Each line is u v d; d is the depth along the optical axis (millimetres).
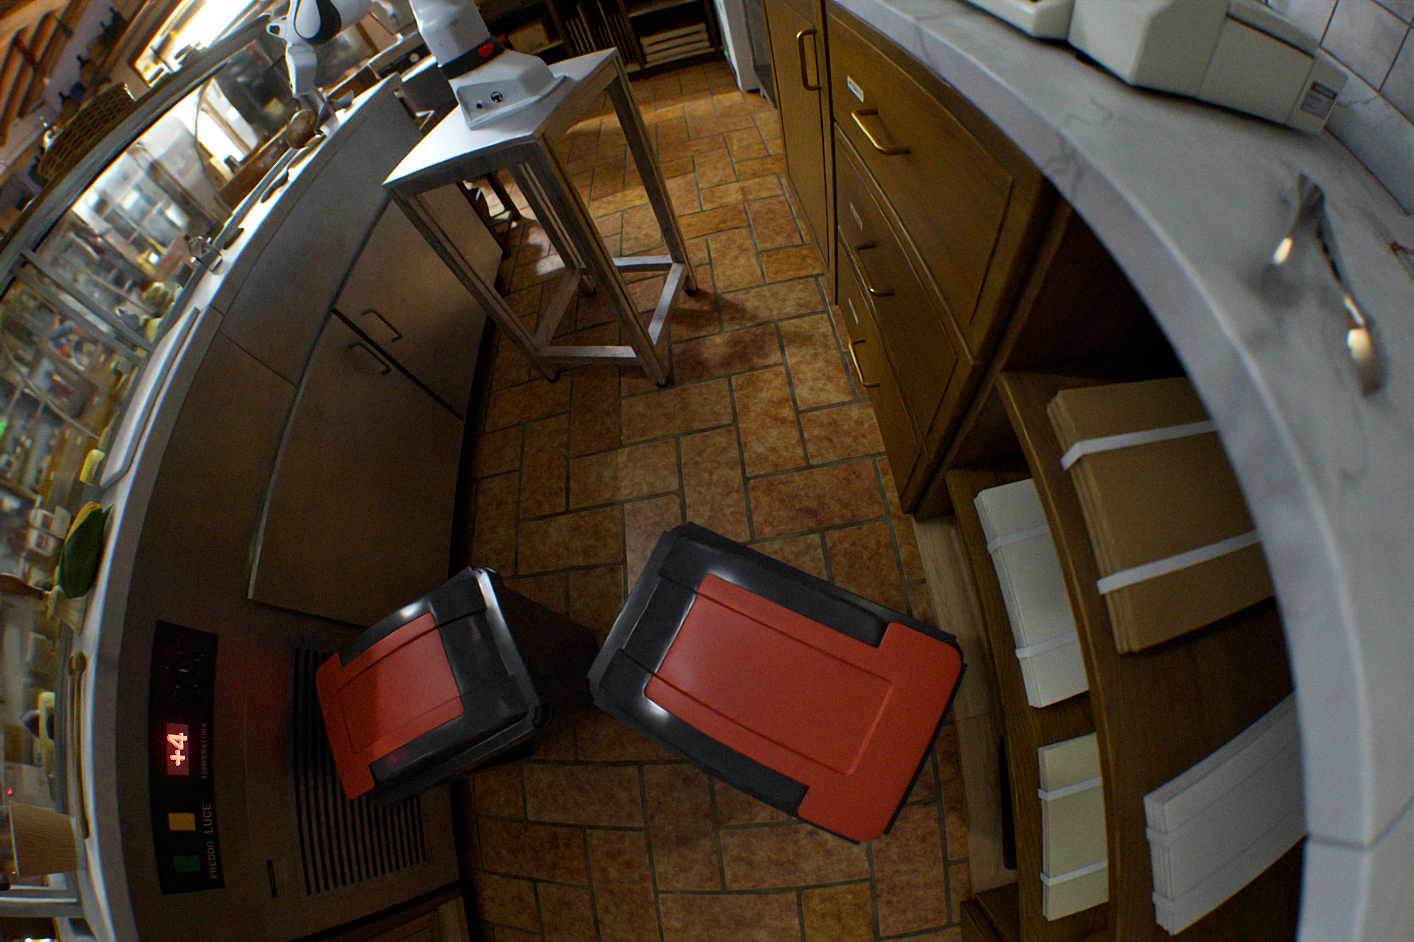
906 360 666
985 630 569
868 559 998
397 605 864
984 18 276
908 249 541
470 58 561
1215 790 208
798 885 757
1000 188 288
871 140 442
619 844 853
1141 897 209
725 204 1560
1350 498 84
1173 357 387
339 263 802
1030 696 503
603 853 849
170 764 308
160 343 470
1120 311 339
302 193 632
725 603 530
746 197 1556
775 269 1377
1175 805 217
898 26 314
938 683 446
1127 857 231
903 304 615
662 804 877
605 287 933
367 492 838
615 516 1162
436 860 737
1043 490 380
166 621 376
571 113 658
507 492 1260
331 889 473
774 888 763
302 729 565
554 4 1764
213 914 255
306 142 743
